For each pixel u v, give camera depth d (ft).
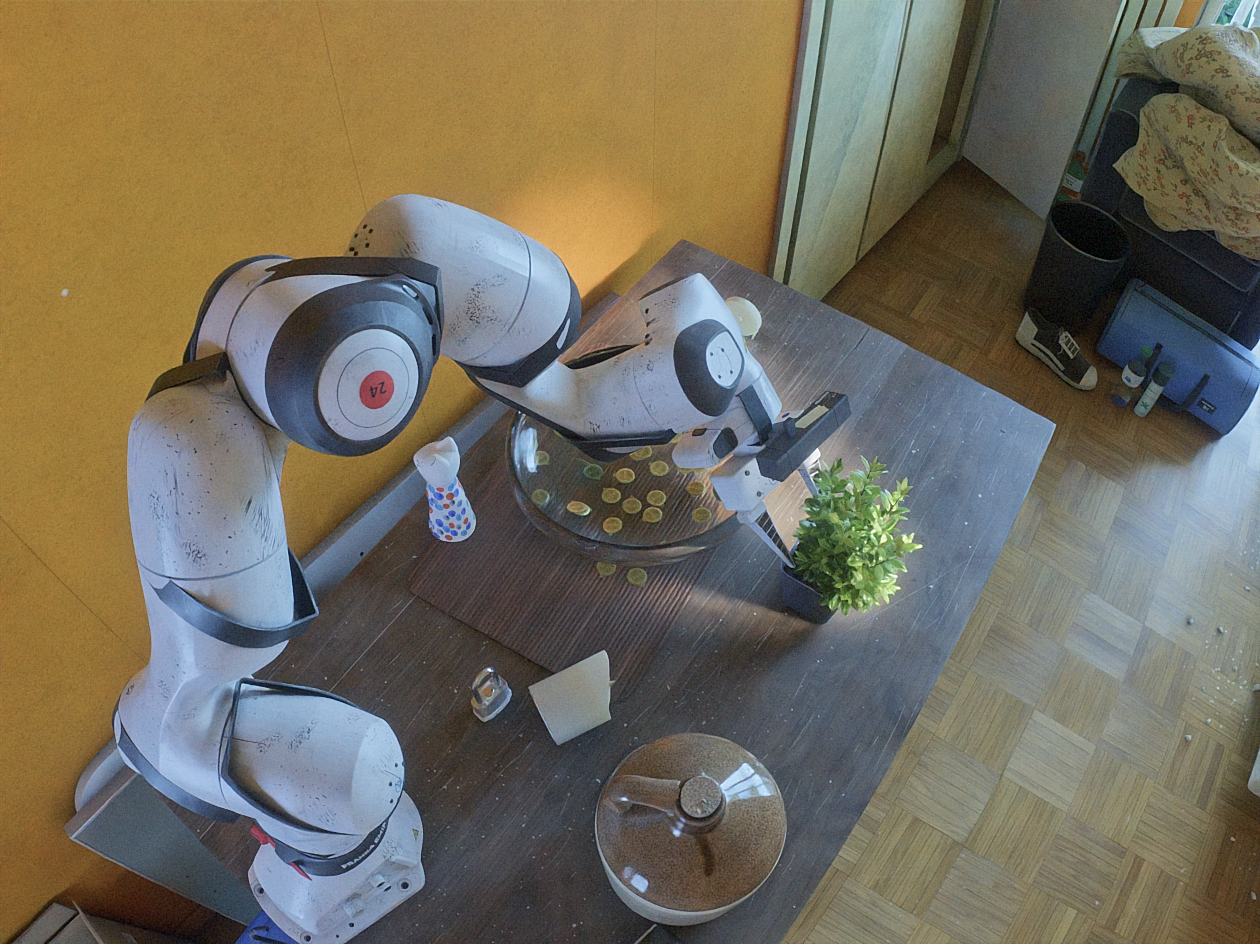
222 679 1.800
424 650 3.429
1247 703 5.582
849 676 3.344
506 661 3.404
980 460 3.942
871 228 7.888
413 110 2.985
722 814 2.257
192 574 1.672
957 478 3.884
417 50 2.824
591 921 2.812
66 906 3.528
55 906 3.441
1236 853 4.912
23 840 3.113
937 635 3.434
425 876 2.901
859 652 3.403
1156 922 4.701
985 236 8.690
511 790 3.100
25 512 2.466
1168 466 6.934
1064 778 5.394
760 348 4.350
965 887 5.007
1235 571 6.280
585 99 3.732
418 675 3.366
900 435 4.030
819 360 4.303
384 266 1.761
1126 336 7.173
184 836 3.802
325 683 3.339
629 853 2.342
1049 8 7.061
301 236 2.907
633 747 3.197
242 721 1.957
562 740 3.076
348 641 3.449
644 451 3.923
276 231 2.801
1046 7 7.087
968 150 9.111
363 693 3.318
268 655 1.855
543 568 3.636
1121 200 7.290
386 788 1.989
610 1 3.454
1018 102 8.081
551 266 2.109
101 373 2.489
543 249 2.124
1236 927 4.616
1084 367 7.360
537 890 2.879
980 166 9.063
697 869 2.285
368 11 2.551
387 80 2.803
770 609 3.523
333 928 2.740
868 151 6.728
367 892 2.766
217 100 2.304
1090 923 4.759
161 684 1.829
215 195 2.506
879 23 5.536
